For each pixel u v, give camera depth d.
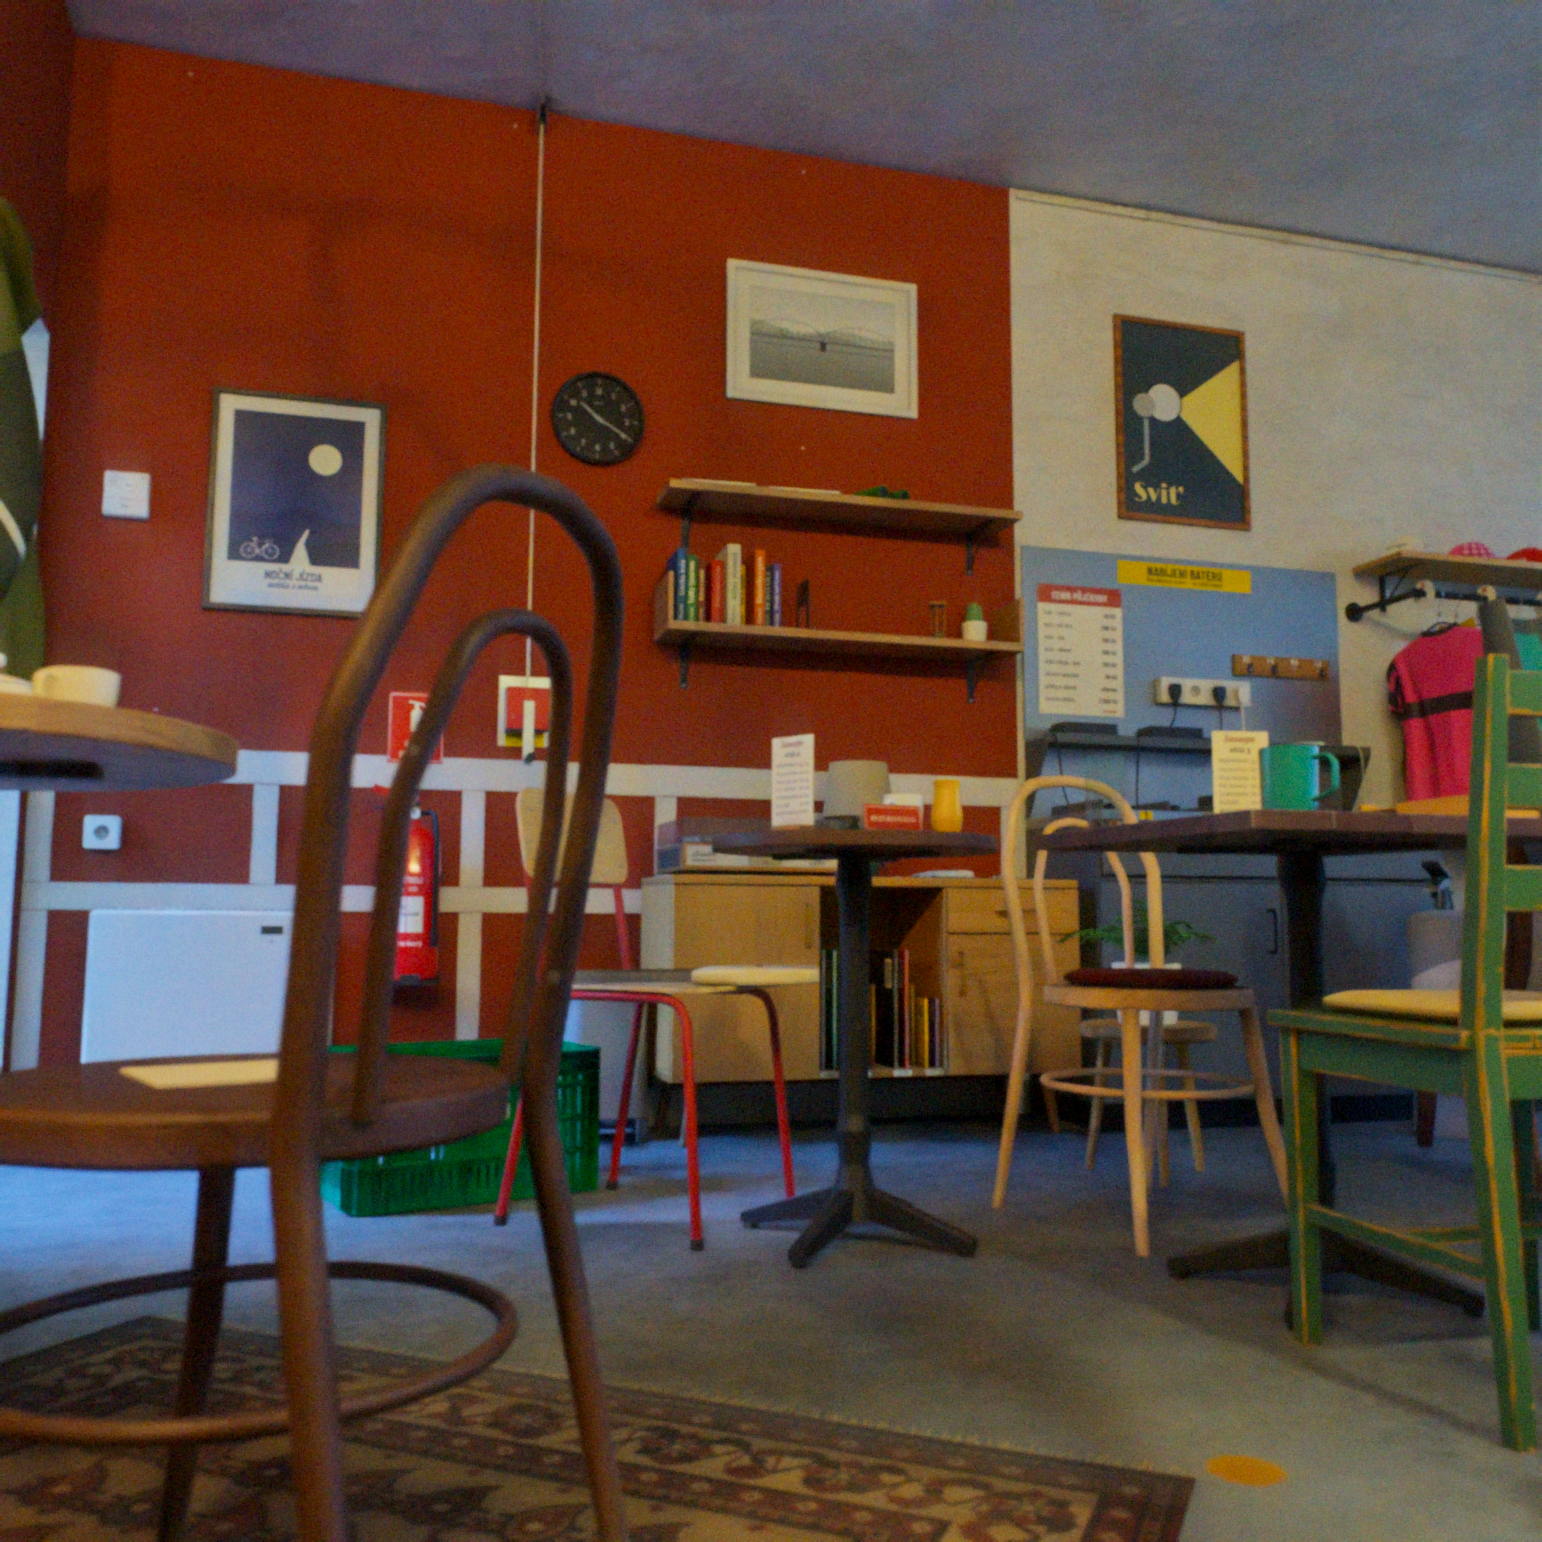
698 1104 3.950
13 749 1.097
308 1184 0.834
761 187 4.310
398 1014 3.757
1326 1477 1.467
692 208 4.239
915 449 4.361
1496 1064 1.608
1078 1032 3.814
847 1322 2.021
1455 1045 1.628
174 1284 1.181
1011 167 4.432
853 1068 2.539
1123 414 4.573
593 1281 2.241
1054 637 4.409
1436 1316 2.070
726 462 4.183
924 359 4.403
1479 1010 1.611
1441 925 3.857
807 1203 2.567
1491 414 5.010
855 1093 2.535
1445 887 3.904
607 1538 1.107
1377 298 4.924
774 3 3.640
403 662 3.859
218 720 3.709
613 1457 1.121
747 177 4.300
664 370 4.159
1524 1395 1.548
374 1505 1.372
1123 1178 3.165
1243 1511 1.381
